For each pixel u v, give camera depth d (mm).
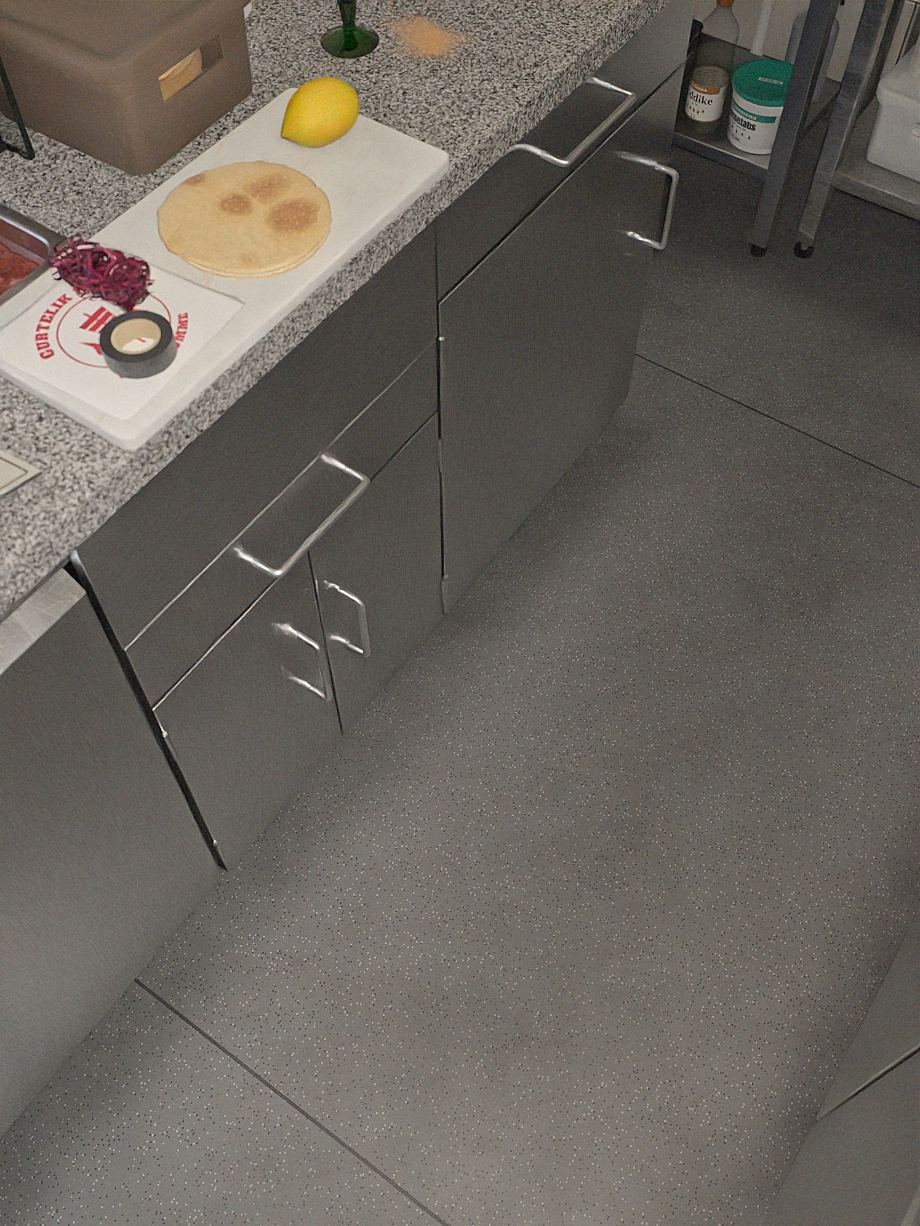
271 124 1171
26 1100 1434
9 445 958
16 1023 1312
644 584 2033
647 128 1571
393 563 1573
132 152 1124
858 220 2565
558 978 1659
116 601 1069
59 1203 1505
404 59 1258
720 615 1997
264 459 1164
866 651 1956
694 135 2409
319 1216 1495
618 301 1813
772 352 2343
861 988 1651
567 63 1253
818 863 1752
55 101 1127
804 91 2171
